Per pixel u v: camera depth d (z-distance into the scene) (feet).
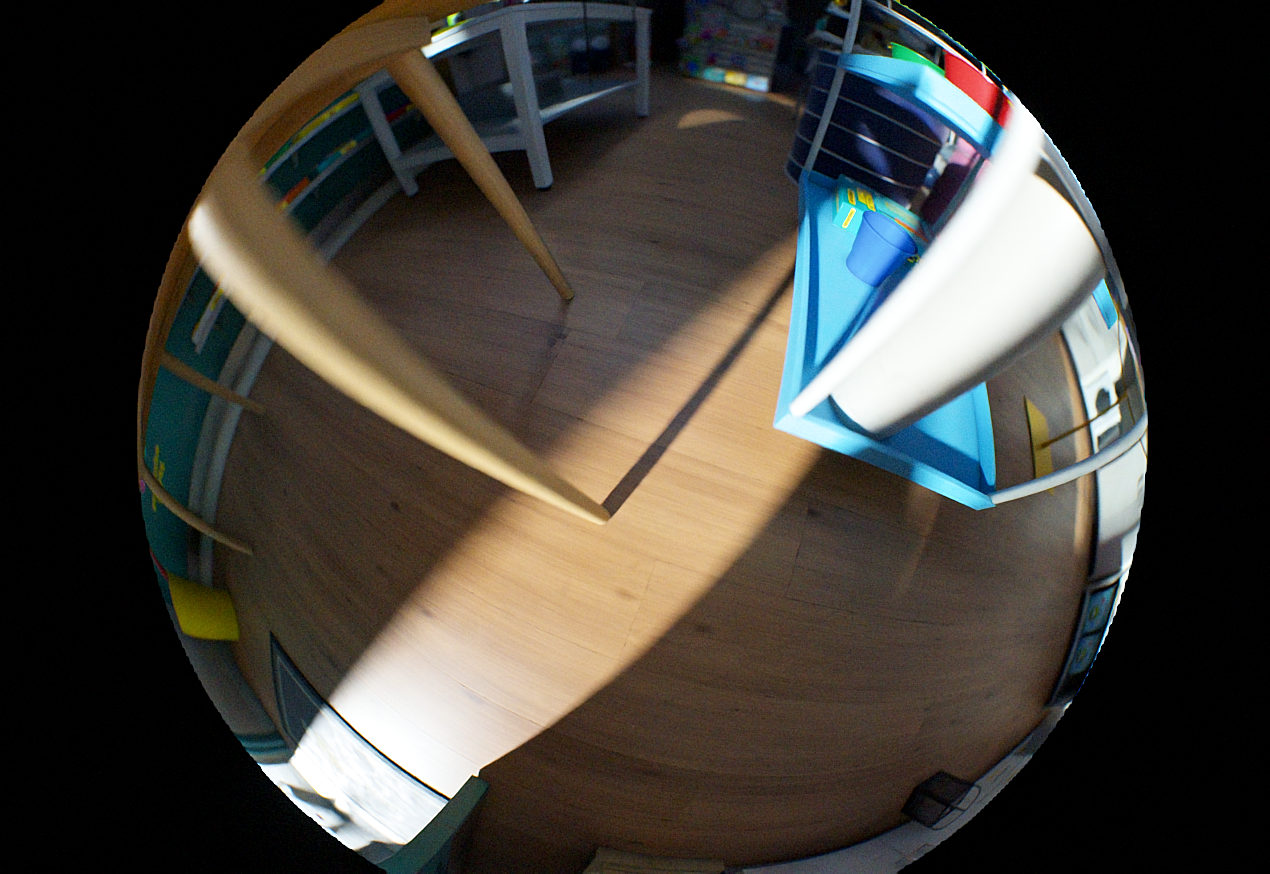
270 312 0.218
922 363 0.818
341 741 0.926
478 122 2.498
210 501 1.374
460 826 0.566
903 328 0.855
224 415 1.648
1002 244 0.347
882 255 1.438
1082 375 1.946
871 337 0.713
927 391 0.866
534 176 2.625
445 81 2.275
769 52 4.185
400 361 0.464
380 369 0.426
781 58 17.285
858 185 1.893
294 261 0.217
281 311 0.232
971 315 0.558
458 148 0.807
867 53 1.142
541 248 1.621
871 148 1.863
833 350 1.512
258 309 0.199
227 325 1.348
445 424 0.602
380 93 1.554
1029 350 0.452
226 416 1.690
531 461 0.936
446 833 0.445
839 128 1.919
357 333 0.365
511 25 0.855
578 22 1.932
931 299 0.693
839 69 0.982
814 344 1.520
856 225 1.842
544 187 2.766
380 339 0.414
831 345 1.522
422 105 0.530
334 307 0.312
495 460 0.785
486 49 4.471
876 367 1.041
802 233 1.760
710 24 3.706
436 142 2.353
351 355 0.368
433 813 0.814
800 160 2.709
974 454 1.311
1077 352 2.052
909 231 1.686
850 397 1.249
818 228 1.914
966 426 1.374
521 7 0.680
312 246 2.306
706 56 5.039
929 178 3.321
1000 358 0.547
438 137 2.451
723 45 4.443
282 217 0.168
